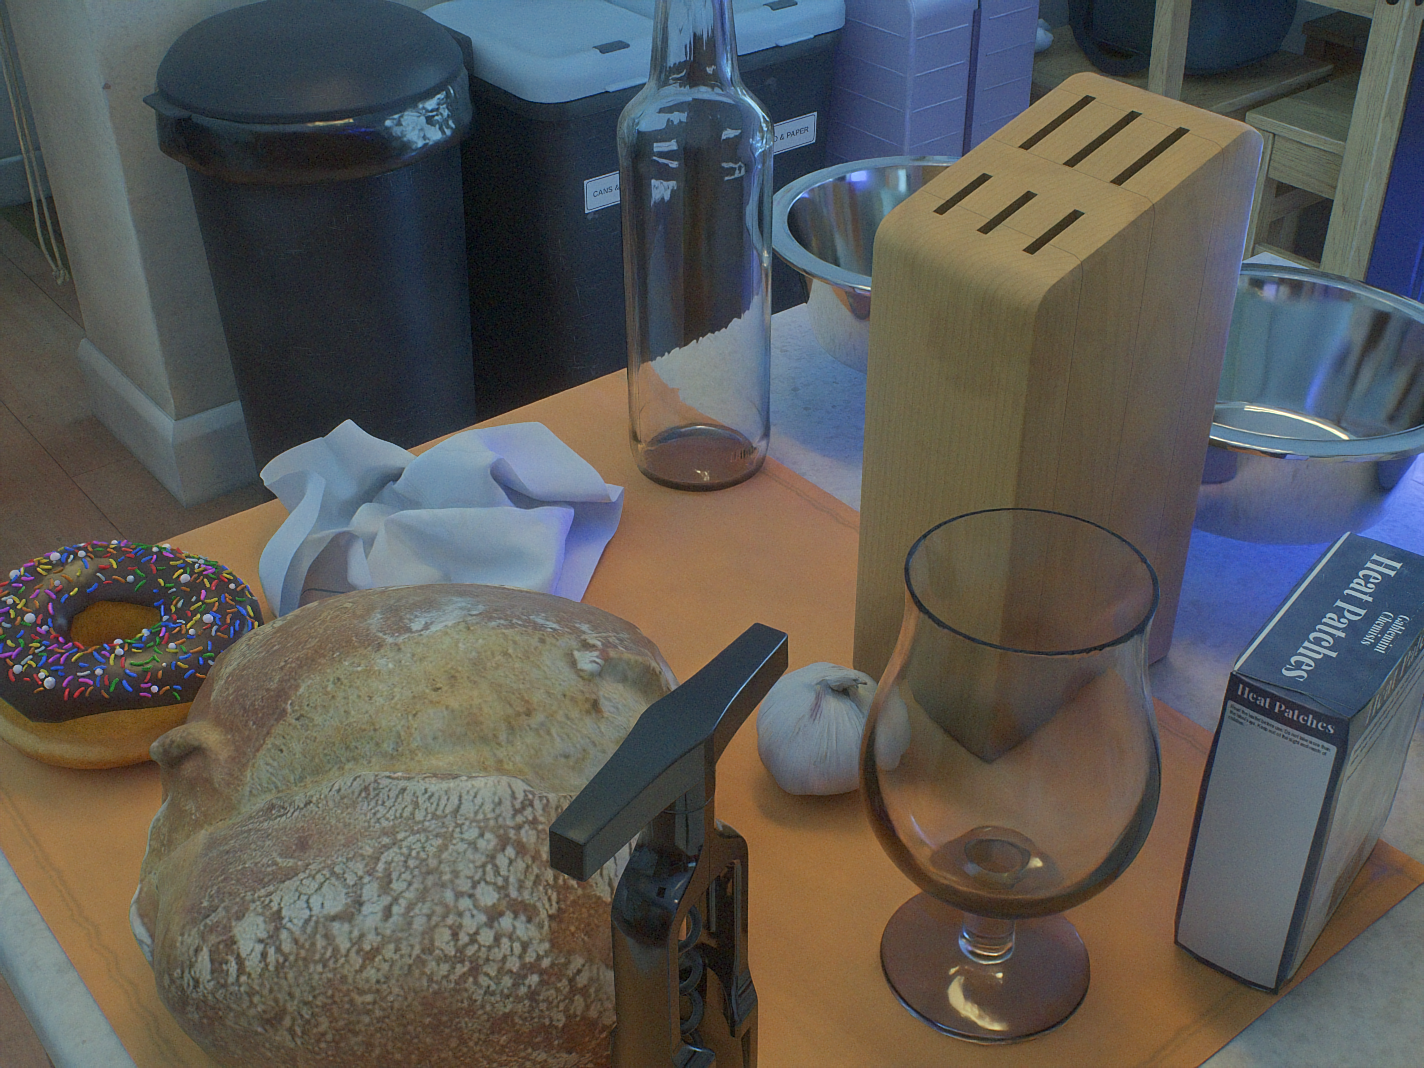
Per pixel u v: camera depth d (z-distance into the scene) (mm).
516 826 472
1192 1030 513
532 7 2251
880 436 588
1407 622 494
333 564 686
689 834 389
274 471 730
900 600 613
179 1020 477
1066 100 570
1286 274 750
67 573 635
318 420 2137
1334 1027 514
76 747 596
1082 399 543
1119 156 541
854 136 2457
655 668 548
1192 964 534
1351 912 552
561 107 2072
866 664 645
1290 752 474
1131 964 535
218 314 2342
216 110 1899
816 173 857
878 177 867
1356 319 738
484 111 2185
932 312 543
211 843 486
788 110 2323
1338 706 463
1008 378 526
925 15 2289
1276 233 2798
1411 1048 507
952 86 2384
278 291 2033
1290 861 491
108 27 2073
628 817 361
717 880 422
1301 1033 512
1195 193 532
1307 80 2629
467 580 694
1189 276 551
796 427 818
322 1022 458
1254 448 627
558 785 491
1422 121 916
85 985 532
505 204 2238
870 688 594
